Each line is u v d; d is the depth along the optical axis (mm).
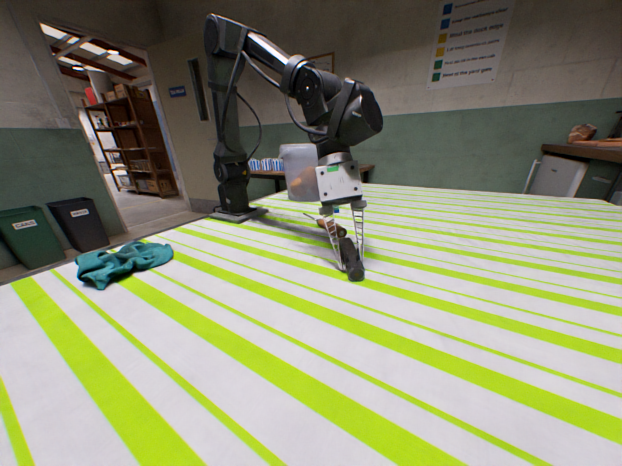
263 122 2472
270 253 445
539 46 1330
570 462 151
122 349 246
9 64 1816
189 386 206
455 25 1464
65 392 205
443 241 472
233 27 401
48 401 198
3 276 1857
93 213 2208
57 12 1977
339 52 1853
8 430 178
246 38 401
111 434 174
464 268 374
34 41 1900
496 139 1581
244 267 399
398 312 285
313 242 487
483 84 1508
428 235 503
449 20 1469
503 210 650
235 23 397
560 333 248
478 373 209
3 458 162
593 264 374
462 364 218
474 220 581
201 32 2225
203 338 257
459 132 1668
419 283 340
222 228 583
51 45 8995
